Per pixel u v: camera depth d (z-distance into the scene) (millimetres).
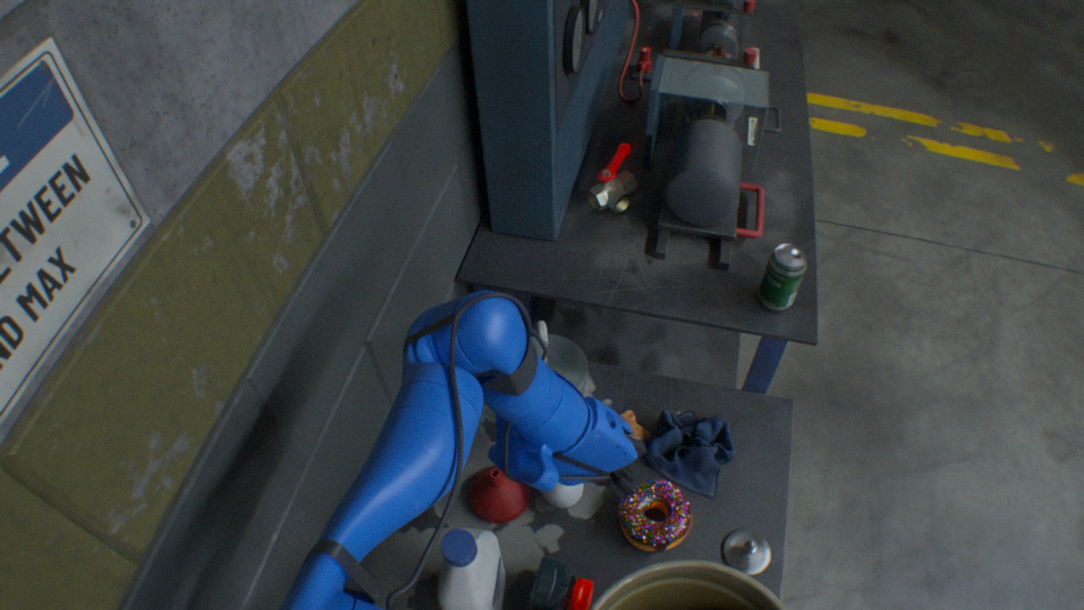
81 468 441
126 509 494
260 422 682
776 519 923
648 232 1302
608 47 1546
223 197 562
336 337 828
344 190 779
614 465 760
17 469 385
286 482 755
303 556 821
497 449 701
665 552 905
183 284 530
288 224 676
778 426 1019
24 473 391
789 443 999
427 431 485
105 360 454
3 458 373
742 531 909
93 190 410
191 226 528
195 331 556
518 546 924
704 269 1234
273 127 615
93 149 402
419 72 920
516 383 607
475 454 1021
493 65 1024
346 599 380
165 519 550
